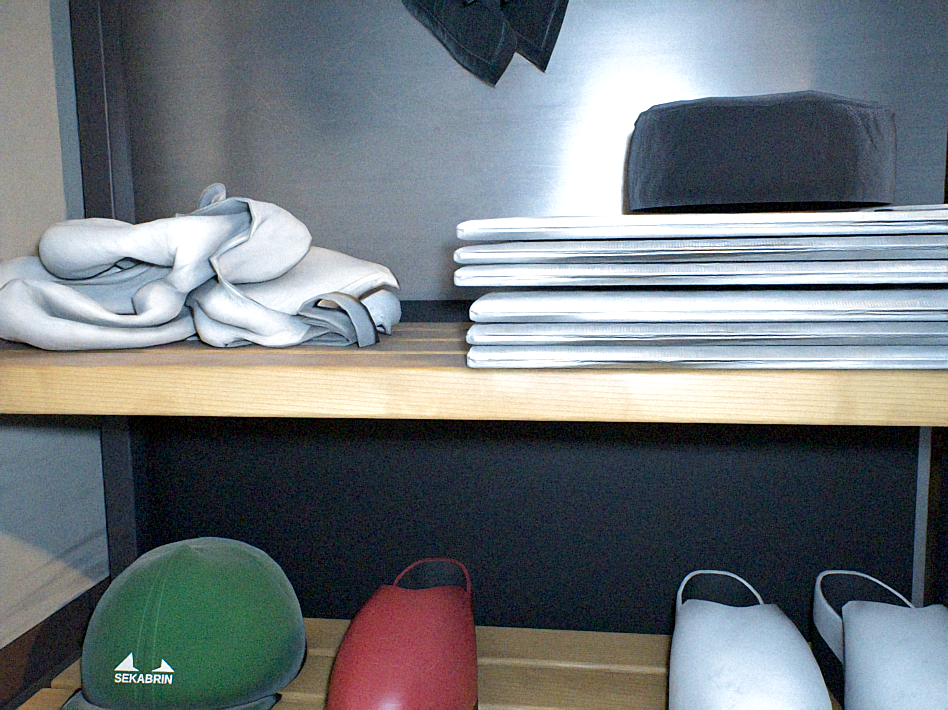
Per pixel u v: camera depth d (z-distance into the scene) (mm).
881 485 869
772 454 884
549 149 885
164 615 636
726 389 459
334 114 919
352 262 678
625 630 934
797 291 505
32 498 806
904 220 429
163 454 1003
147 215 971
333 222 935
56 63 840
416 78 900
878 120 502
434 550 961
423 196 914
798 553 892
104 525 924
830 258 447
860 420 452
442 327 719
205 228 564
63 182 851
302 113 925
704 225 445
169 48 942
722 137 495
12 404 518
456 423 938
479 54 792
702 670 541
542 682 694
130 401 507
